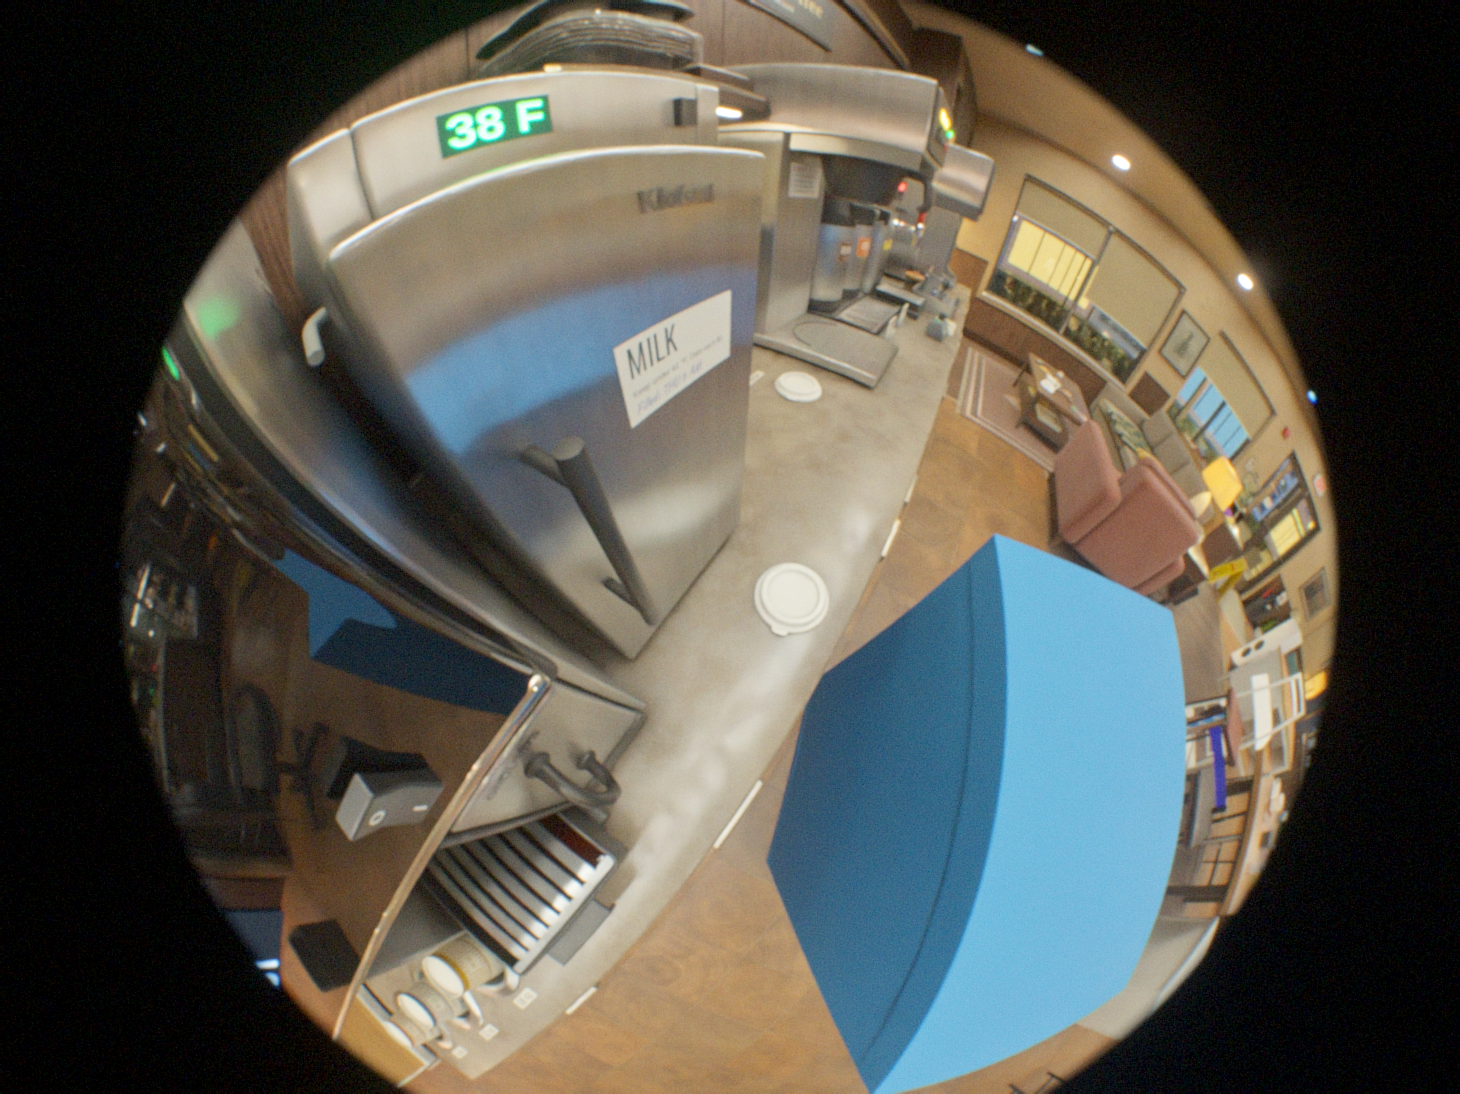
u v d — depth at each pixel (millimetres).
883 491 521
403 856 52
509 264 73
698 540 364
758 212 142
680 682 386
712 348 199
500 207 54
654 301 137
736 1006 649
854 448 564
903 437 587
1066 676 263
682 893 897
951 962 144
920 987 148
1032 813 203
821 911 435
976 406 2164
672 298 145
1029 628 289
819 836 612
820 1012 615
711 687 384
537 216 66
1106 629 285
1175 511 778
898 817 369
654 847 300
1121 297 1255
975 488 1744
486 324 81
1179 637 1262
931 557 1516
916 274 996
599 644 403
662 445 217
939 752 342
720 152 91
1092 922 115
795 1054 486
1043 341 2284
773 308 634
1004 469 1849
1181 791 156
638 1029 559
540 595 430
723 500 366
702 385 216
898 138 207
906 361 739
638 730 344
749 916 857
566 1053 411
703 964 753
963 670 351
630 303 127
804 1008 633
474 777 75
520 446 125
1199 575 922
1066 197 871
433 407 82
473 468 110
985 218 1653
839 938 334
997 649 295
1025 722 245
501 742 81
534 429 127
